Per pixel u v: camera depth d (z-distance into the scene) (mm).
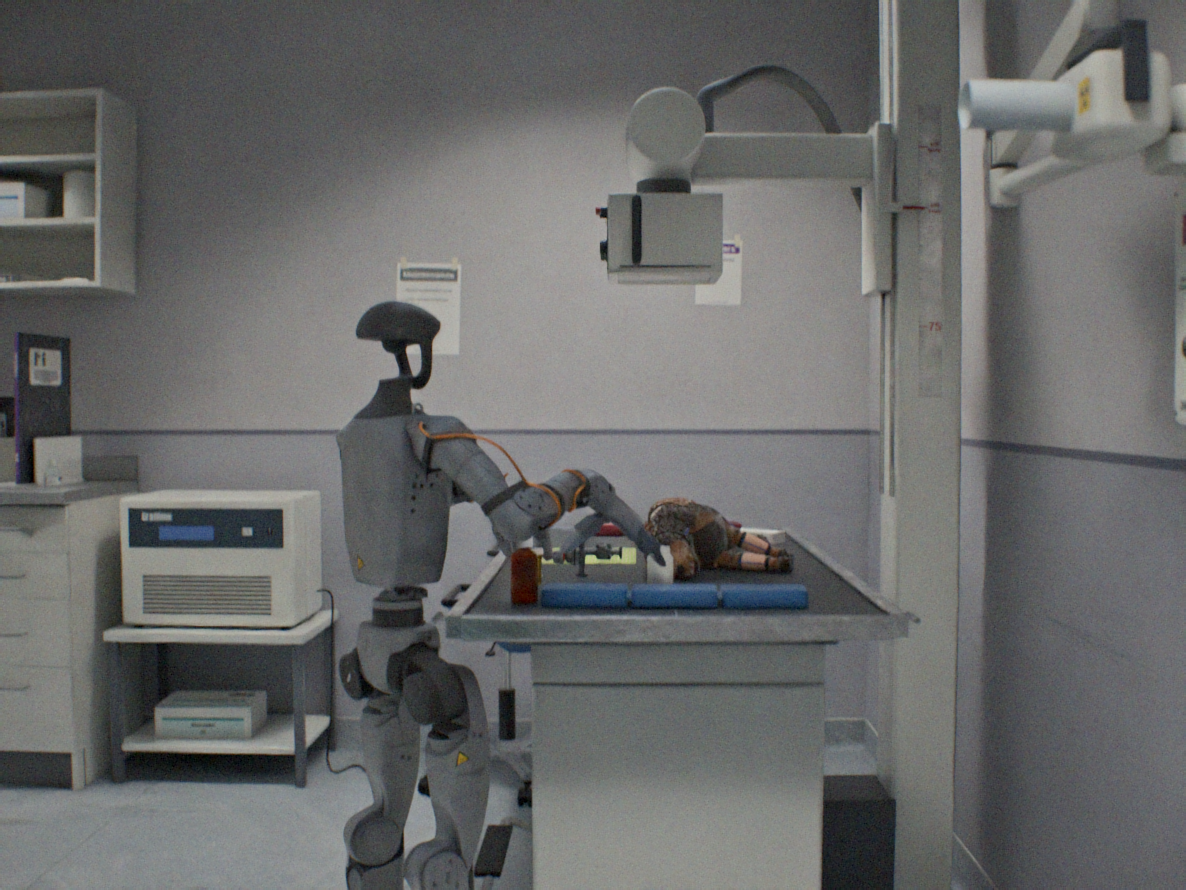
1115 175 2078
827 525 4273
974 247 2954
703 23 4215
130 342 4271
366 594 4296
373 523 2177
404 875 2175
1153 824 1912
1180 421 1680
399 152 4240
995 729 2775
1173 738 1848
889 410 2773
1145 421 1968
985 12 2821
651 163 2620
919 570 2743
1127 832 2014
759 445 4265
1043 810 2438
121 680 3867
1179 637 1835
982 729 2878
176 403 4278
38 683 3729
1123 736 2043
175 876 3083
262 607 3868
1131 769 2006
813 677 2281
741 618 2064
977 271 2931
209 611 3870
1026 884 2530
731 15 4213
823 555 2918
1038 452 2497
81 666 3804
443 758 2145
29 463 3862
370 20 4224
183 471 4286
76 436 4148
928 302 2721
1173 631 1857
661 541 2596
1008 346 2695
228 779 3924
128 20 4230
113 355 4274
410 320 2190
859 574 4278
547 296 4253
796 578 2589
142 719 4302
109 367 4275
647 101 2578
